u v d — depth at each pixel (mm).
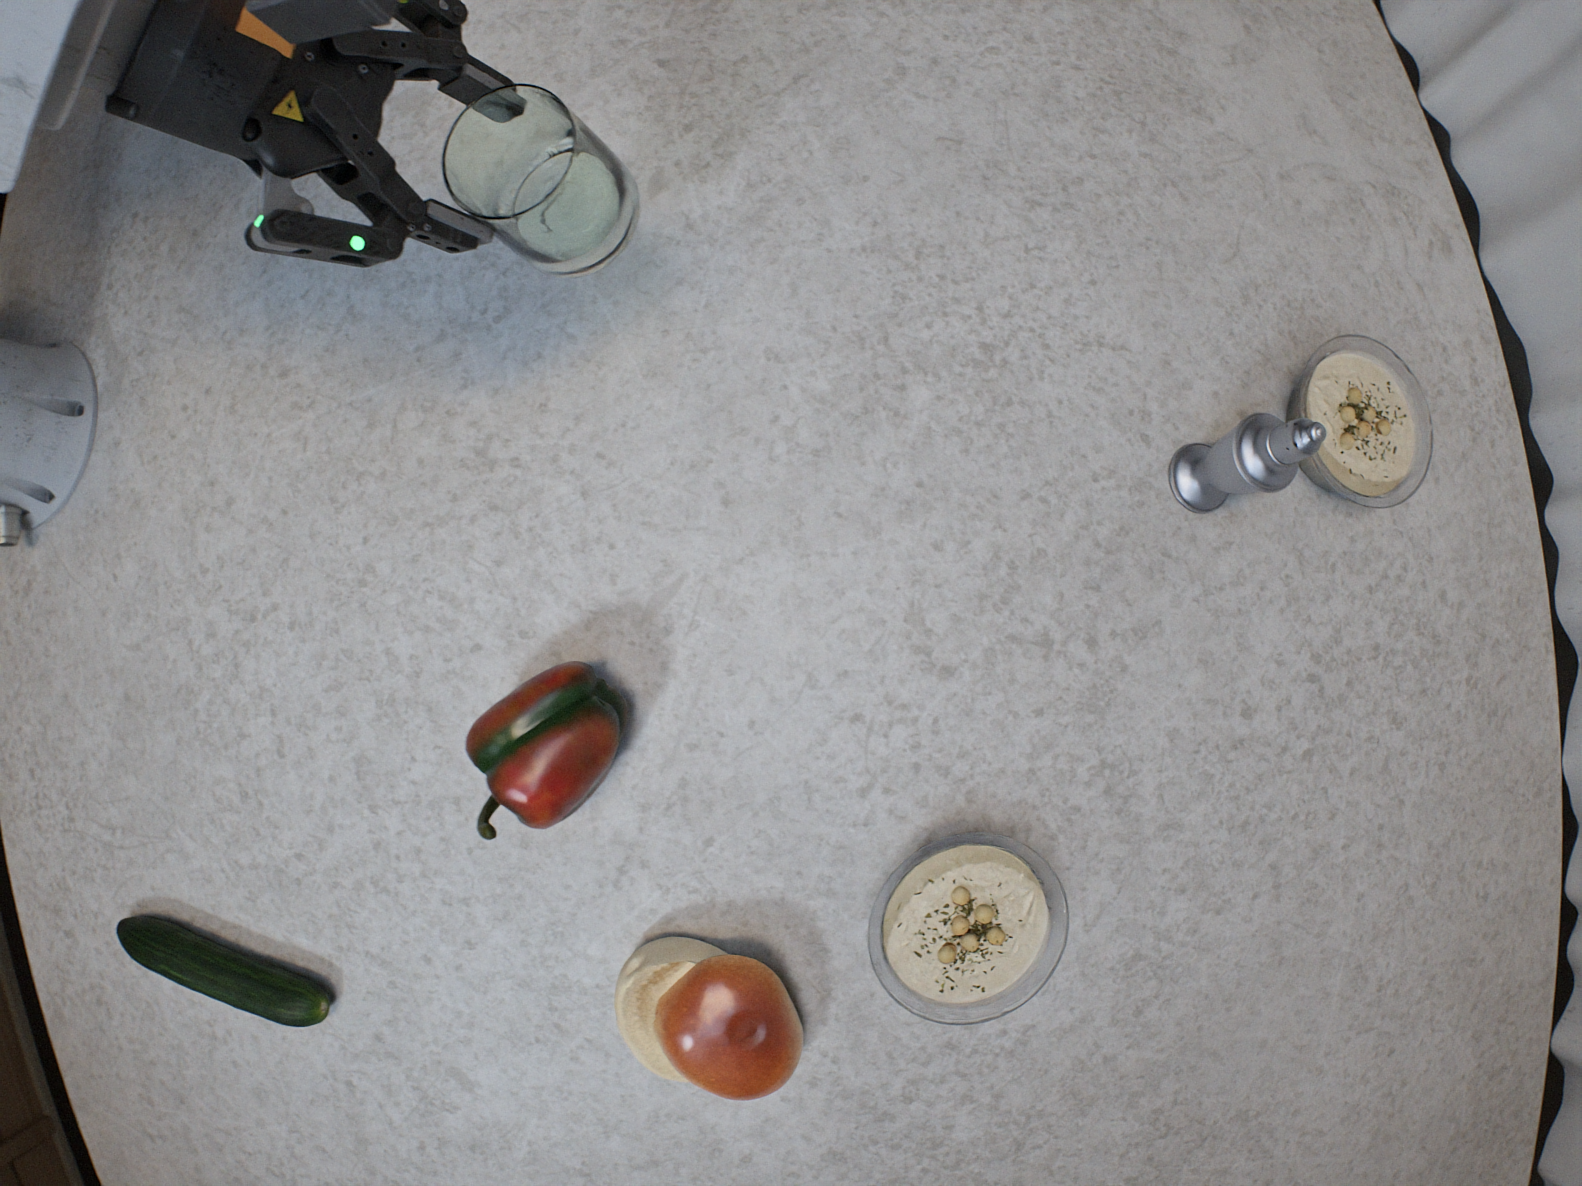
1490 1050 449
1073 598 465
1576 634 459
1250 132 487
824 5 487
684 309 472
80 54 144
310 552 460
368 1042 441
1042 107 484
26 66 127
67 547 457
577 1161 439
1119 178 482
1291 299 479
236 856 447
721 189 477
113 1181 426
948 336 473
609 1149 440
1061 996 450
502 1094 441
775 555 464
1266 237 481
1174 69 489
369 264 280
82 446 453
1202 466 452
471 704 456
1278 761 461
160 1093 433
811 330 472
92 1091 431
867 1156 442
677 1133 442
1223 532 468
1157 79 488
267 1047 439
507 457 465
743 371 470
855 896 453
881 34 486
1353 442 438
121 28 156
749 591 462
